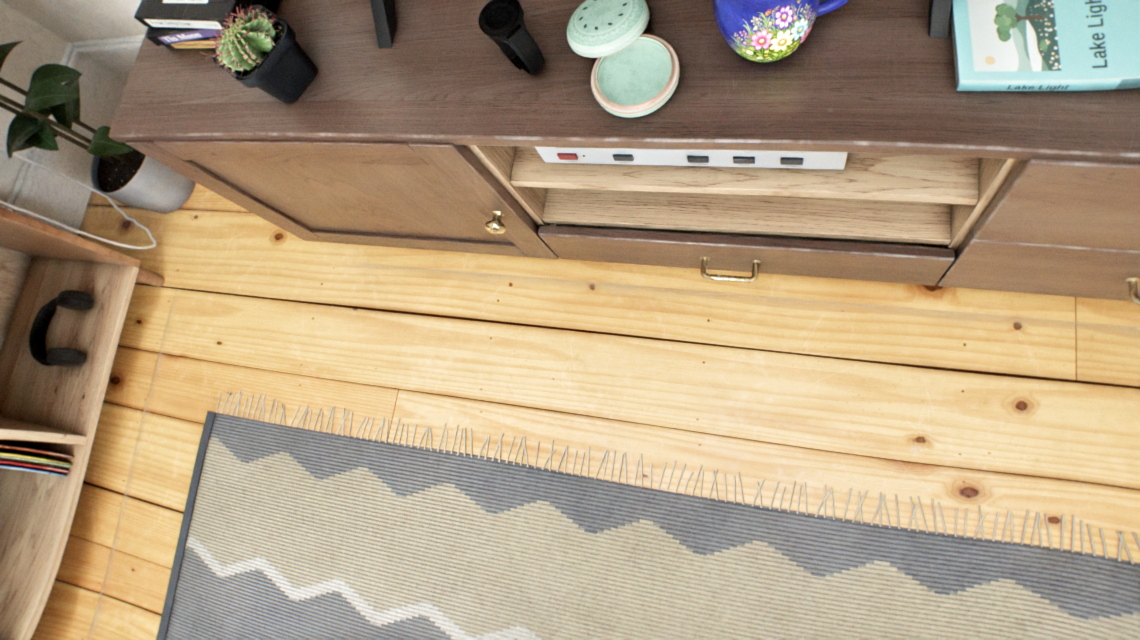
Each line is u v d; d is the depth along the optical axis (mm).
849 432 1112
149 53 993
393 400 1352
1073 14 620
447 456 1287
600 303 1287
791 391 1153
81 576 1450
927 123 650
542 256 1210
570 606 1153
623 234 1052
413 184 979
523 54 735
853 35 695
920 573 1024
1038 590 972
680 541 1132
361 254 1465
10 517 1411
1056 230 762
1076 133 609
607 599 1140
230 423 1439
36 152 1607
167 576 1389
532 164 950
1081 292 944
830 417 1126
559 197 1088
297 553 1315
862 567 1049
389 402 1353
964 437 1062
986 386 1072
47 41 1625
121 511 1464
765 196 996
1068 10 622
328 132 850
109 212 1719
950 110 647
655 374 1223
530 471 1236
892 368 1119
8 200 1567
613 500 1181
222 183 1092
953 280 990
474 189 938
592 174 920
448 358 1343
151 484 1460
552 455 1235
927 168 801
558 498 1207
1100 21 612
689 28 749
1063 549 980
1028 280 936
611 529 1168
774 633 1058
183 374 1512
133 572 1415
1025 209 726
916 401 1096
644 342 1244
